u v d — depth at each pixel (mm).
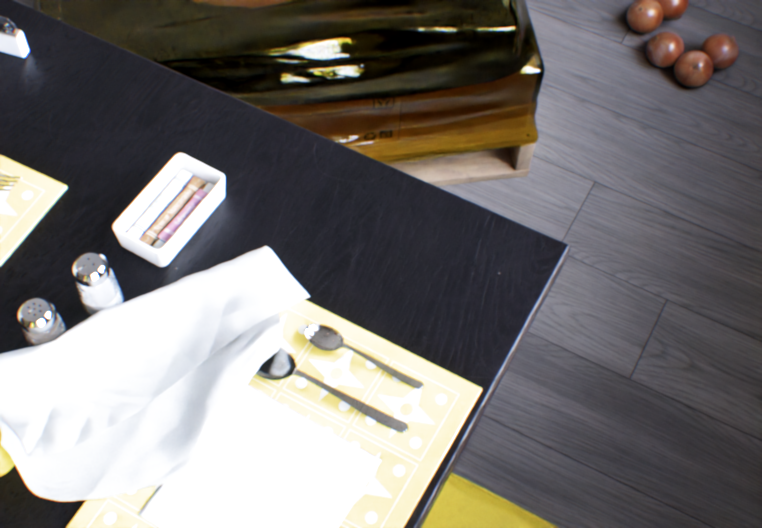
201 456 1049
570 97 2298
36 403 1077
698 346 1989
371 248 1189
